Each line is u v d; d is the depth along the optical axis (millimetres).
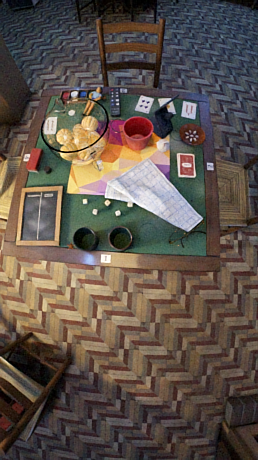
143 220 718
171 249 694
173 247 695
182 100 854
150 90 865
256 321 1295
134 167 761
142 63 1076
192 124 795
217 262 682
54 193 732
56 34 2064
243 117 1726
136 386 1189
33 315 1302
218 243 698
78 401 1150
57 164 770
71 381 1189
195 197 740
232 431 947
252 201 1519
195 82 1825
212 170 766
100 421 1111
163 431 1091
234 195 1048
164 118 704
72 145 622
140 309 1327
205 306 1330
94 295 1347
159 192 733
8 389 659
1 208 1020
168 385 1190
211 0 2392
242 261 1405
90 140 675
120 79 1820
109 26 852
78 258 683
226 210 1026
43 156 776
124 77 1828
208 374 1205
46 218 709
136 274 1384
